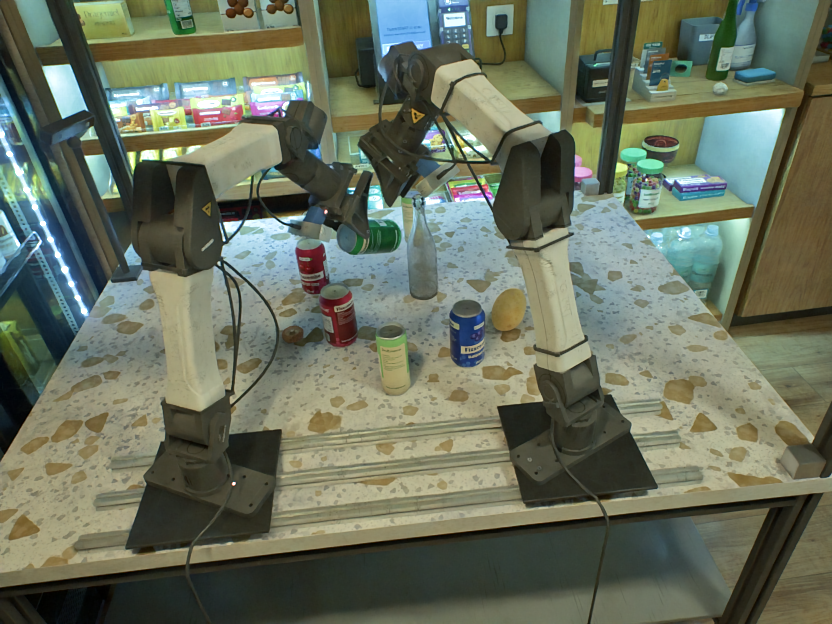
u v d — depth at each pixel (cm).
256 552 89.4
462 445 100.3
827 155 189.4
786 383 207.9
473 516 89.4
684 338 119.4
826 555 157.5
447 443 100.8
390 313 131.3
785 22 177.0
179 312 78.9
